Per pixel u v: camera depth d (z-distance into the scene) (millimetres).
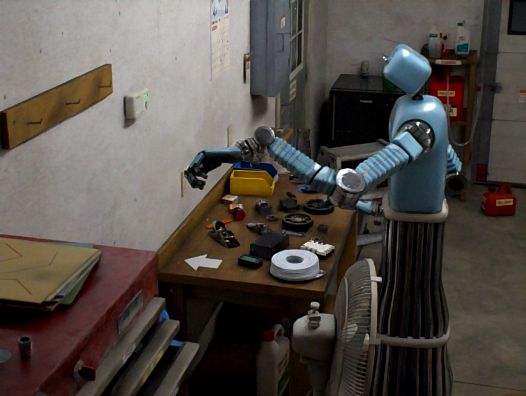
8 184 1871
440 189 2623
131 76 2544
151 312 1498
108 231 2452
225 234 3127
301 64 5351
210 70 3370
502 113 6145
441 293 2756
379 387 2831
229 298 2893
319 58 6090
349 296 2089
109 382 1308
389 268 2742
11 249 1494
